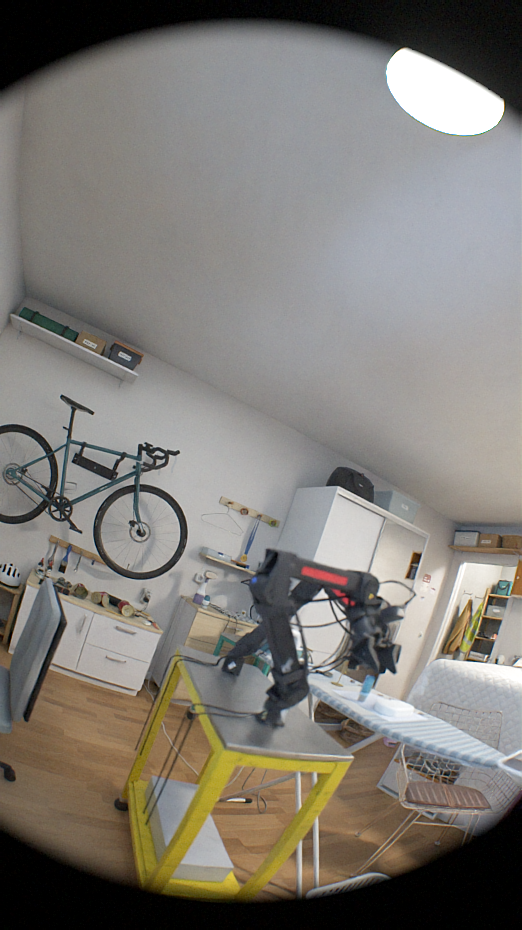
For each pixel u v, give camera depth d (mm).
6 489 2671
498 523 3987
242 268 1852
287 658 820
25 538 2701
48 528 2785
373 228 1317
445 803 974
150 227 1722
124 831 938
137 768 1144
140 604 3018
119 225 1753
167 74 819
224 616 2815
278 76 770
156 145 1187
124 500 3049
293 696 801
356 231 1368
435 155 871
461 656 4599
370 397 2627
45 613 1010
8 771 947
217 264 1880
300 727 824
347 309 1874
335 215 1328
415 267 1418
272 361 2669
